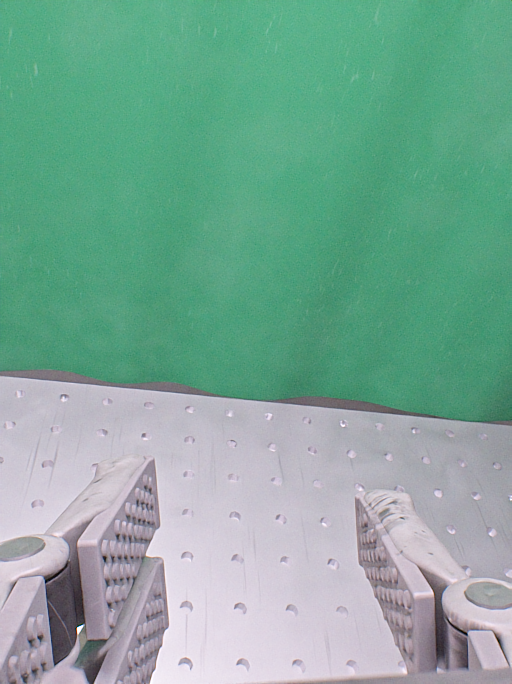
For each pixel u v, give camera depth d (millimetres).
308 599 583
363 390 812
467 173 612
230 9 496
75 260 648
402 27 509
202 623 544
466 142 590
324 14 499
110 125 552
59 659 91
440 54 532
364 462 738
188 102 539
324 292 688
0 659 67
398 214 638
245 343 721
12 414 682
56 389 725
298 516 656
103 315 689
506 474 774
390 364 782
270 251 641
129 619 120
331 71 527
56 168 581
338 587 600
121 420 709
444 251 672
